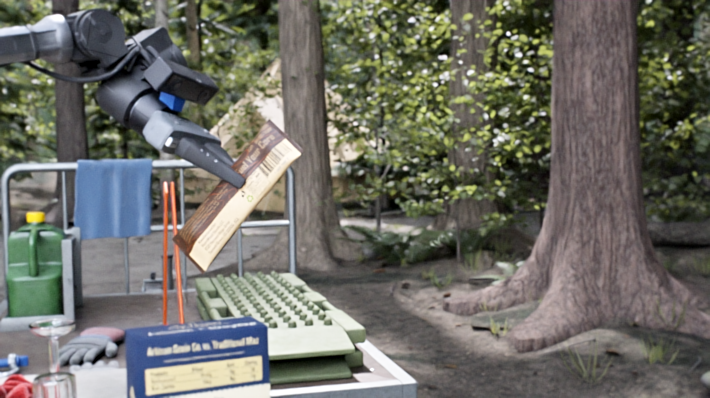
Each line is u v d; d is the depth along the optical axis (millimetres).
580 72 4834
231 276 2553
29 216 2378
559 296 4675
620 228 4815
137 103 1016
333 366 1779
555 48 4997
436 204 8643
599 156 4817
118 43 1010
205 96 1062
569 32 4878
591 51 4809
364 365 1858
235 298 2182
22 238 2356
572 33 4867
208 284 2463
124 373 1331
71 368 1791
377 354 1949
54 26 970
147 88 1029
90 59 1011
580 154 4844
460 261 7020
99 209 2769
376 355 1939
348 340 1790
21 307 2277
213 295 2377
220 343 657
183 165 2836
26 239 2359
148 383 634
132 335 645
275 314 2009
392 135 9654
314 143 7956
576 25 4834
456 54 8090
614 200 4816
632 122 4857
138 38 1065
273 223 2922
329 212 8068
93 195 2766
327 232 8026
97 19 991
